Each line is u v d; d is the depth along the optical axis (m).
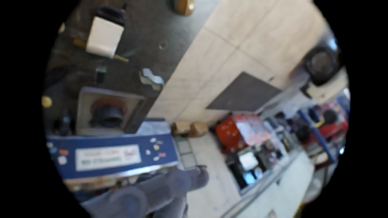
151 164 2.016
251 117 4.442
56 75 0.403
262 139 3.820
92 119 0.733
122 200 0.068
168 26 0.492
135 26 0.446
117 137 1.972
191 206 2.557
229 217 2.816
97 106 0.611
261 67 2.586
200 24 0.532
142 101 0.742
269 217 3.389
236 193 3.377
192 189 0.094
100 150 1.715
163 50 0.568
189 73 1.988
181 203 0.095
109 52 0.406
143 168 1.910
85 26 0.375
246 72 2.534
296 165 6.613
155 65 0.615
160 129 2.518
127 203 0.068
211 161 3.622
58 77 0.411
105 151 1.746
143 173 1.886
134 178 2.056
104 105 0.624
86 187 1.605
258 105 4.379
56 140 1.432
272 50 2.269
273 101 4.699
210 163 3.558
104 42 0.374
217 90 2.671
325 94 2.480
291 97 5.275
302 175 6.318
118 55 0.507
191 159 3.305
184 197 0.104
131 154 1.934
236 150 3.464
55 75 0.401
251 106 4.192
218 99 2.986
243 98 3.455
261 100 4.101
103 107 0.621
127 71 0.582
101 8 0.331
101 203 0.064
